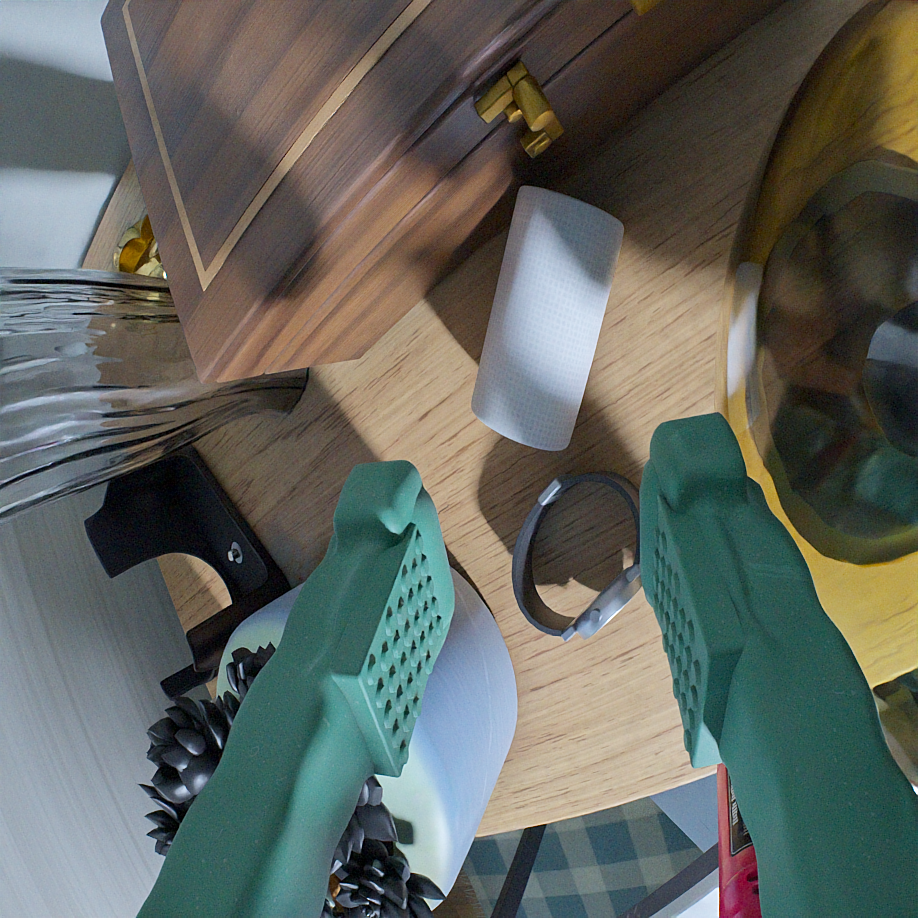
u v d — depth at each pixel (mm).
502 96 116
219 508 331
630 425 211
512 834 1331
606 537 224
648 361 203
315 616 82
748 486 78
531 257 175
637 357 205
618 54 135
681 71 165
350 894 156
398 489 91
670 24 131
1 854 248
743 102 167
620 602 193
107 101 297
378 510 88
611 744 238
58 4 212
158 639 433
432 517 96
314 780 63
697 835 831
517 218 181
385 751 75
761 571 64
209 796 58
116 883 312
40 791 292
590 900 1255
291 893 54
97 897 295
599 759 242
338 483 286
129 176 337
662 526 79
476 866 1416
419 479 97
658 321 199
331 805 66
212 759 180
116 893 309
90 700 356
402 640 83
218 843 52
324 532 297
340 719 70
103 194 367
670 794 845
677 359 198
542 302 175
